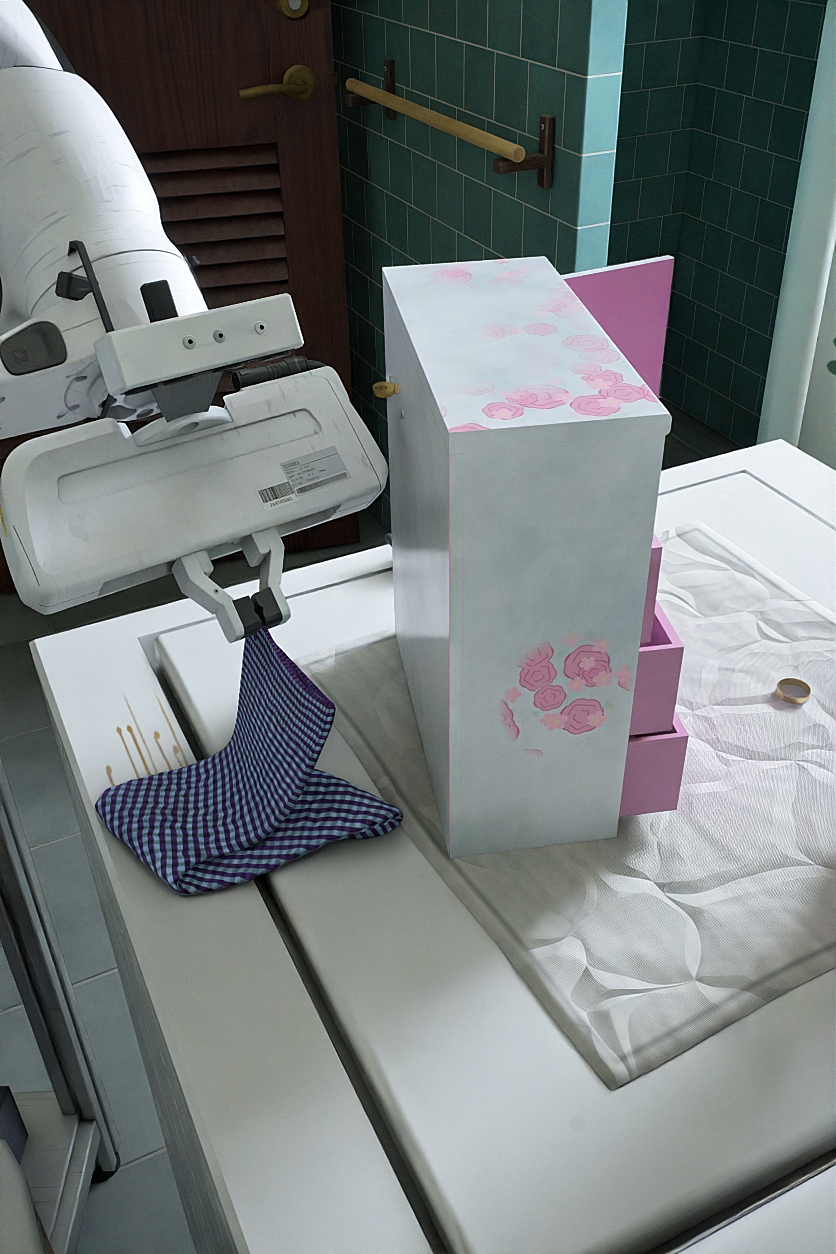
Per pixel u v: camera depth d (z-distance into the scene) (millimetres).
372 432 2600
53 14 1899
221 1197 475
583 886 596
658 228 2838
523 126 1684
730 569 841
